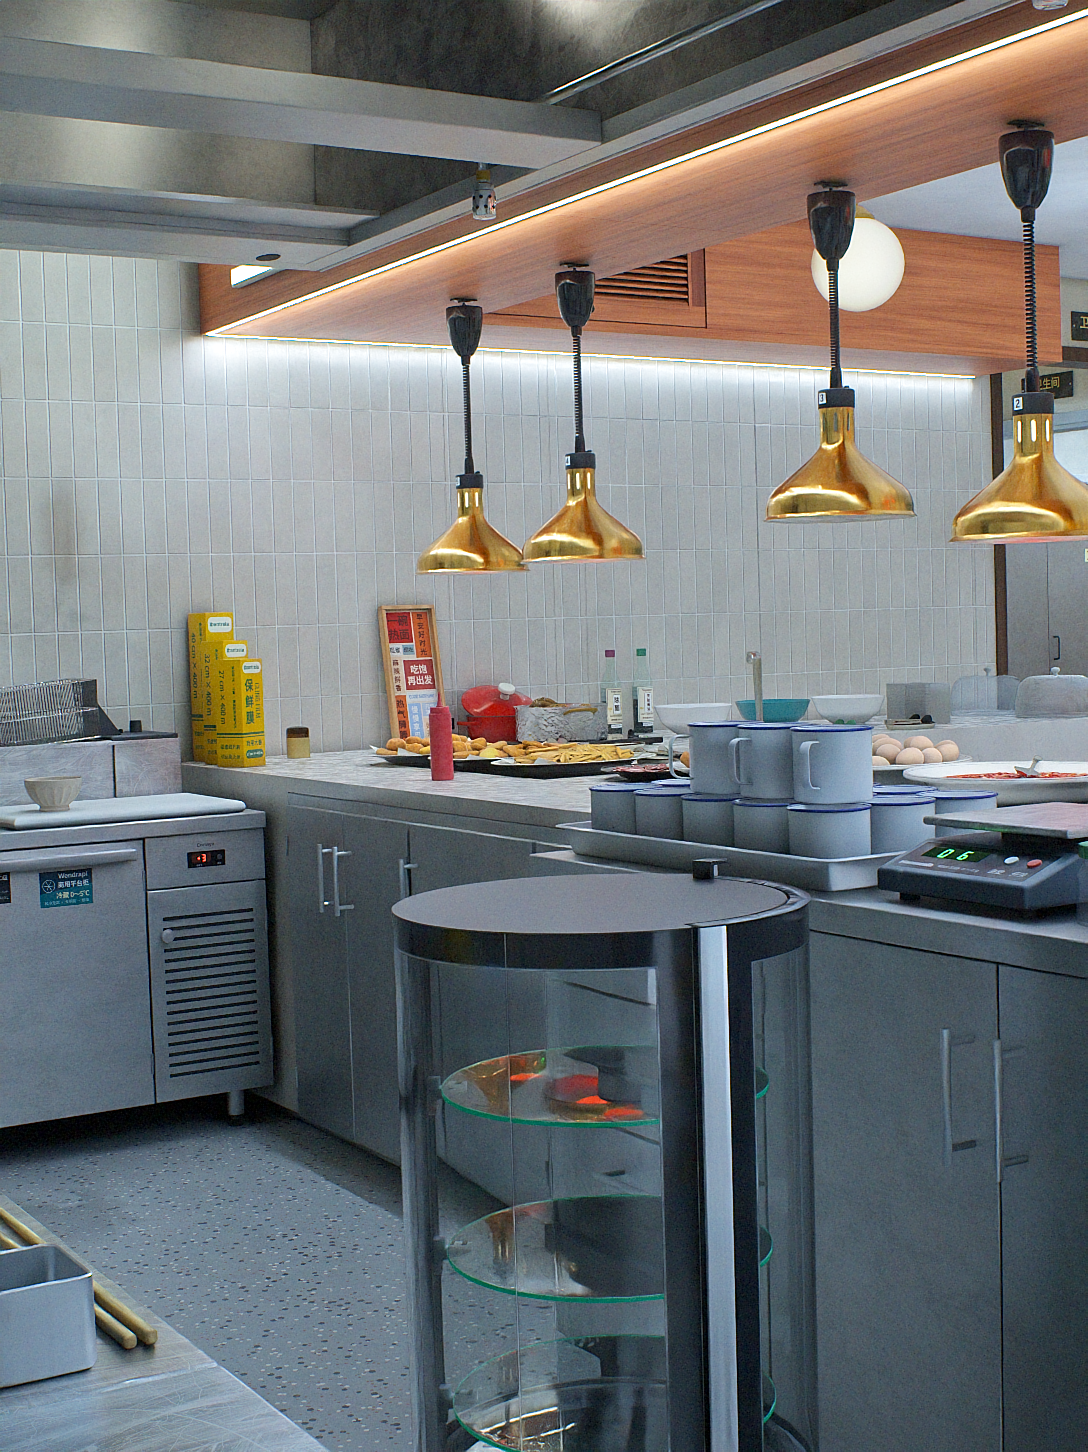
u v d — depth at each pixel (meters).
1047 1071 2.182
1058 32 2.885
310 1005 4.810
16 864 4.592
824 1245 2.532
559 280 4.646
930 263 6.447
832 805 2.673
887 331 6.356
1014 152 3.395
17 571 5.333
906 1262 2.398
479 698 5.985
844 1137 2.487
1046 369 8.508
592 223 4.200
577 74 3.106
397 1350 3.425
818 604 6.815
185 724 5.603
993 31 2.925
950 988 2.308
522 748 5.025
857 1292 2.481
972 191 5.842
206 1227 4.173
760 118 3.405
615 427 6.348
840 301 5.085
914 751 3.687
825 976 2.502
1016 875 2.291
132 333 5.484
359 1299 3.695
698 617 6.545
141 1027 4.802
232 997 4.932
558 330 5.724
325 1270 3.870
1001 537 3.345
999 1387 2.271
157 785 5.242
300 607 5.782
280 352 5.723
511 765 4.644
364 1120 4.590
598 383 6.309
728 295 6.014
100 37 3.681
